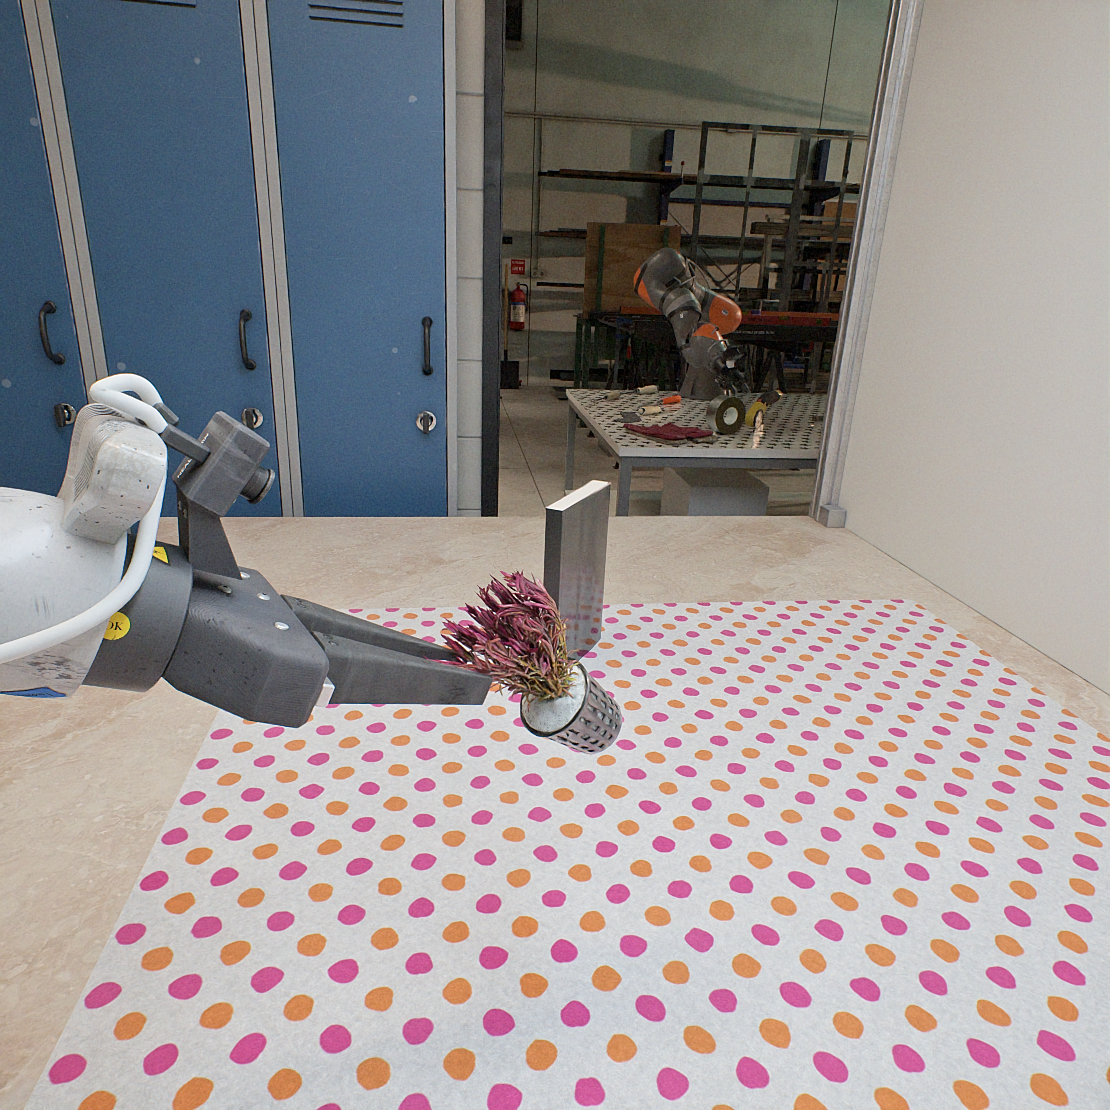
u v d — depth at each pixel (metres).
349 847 0.648
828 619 1.127
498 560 1.311
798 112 8.475
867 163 1.409
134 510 0.276
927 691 0.939
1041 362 1.059
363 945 0.557
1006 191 1.124
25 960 0.542
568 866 0.637
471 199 1.919
